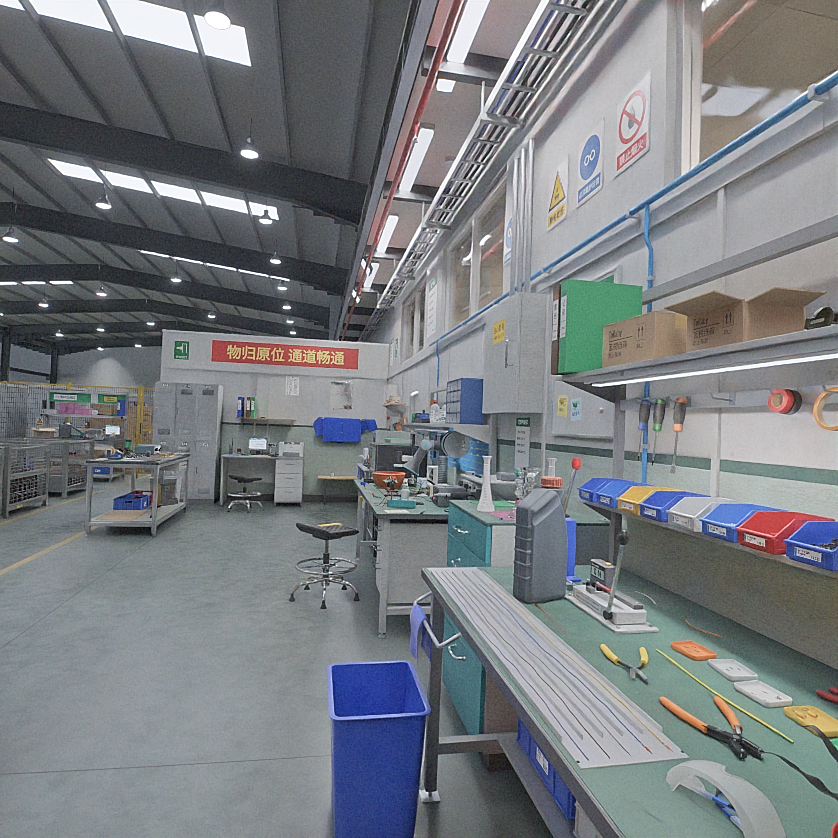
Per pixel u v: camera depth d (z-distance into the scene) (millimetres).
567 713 968
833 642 1224
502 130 3462
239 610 3731
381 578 3353
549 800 1596
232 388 8720
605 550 2144
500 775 2051
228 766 2038
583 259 2465
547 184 2935
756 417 1476
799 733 923
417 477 5461
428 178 4902
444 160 4555
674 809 726
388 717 1597
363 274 7394
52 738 2152
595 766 814
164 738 2197
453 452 3698
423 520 3838
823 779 796
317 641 3259
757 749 849
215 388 8254
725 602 1557
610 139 2296
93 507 7538
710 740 896
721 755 854
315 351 8964
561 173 2757
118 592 3989
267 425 8806
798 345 1025
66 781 1901
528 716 973
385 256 6835
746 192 1539
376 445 5387
